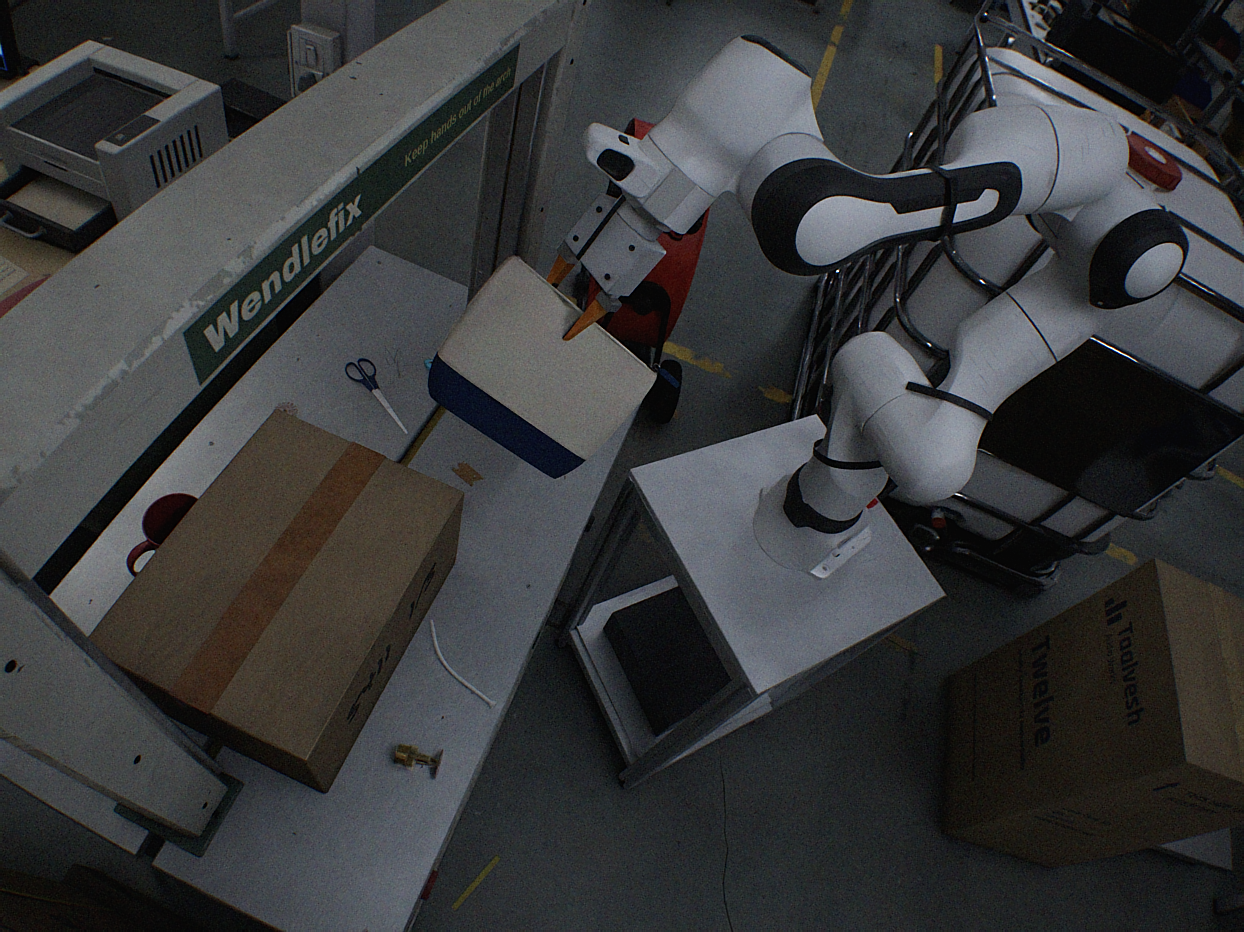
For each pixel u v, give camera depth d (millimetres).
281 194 479
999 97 1834
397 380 1214
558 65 882
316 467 861
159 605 719
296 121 530
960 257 1553
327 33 1200
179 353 414
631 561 2011
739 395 2505
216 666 702
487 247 1127
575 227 694
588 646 1677
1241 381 1511
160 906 1262
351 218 548
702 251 2928
